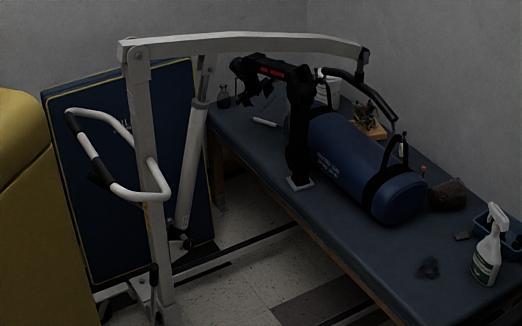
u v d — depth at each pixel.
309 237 2.956
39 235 1.523
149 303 2.451
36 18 2.331
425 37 2.367
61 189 1.579
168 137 2.592
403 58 2.521
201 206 2.820
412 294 1.942
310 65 3.144
